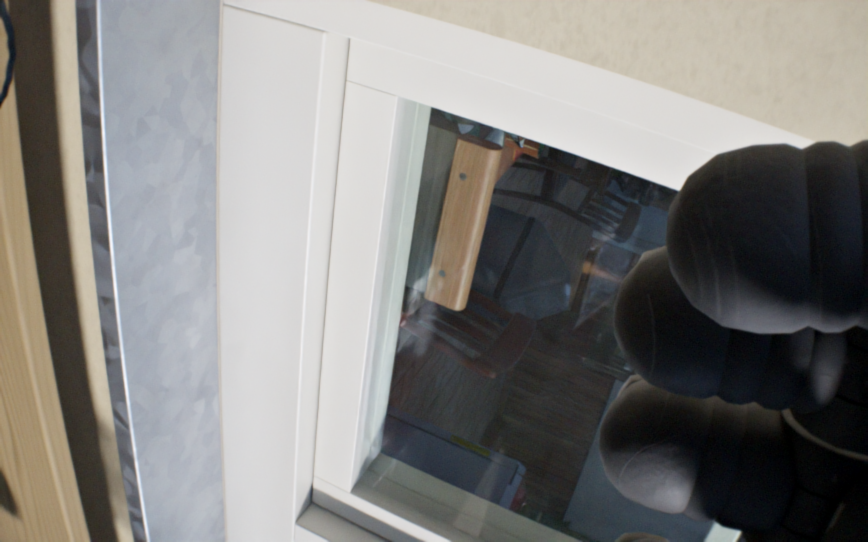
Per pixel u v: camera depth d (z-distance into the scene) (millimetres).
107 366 575
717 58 338
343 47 528
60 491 539
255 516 780
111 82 456
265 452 722
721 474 64
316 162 552
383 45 487
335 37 513
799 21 315
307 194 564
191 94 530
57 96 530
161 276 572
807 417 57
